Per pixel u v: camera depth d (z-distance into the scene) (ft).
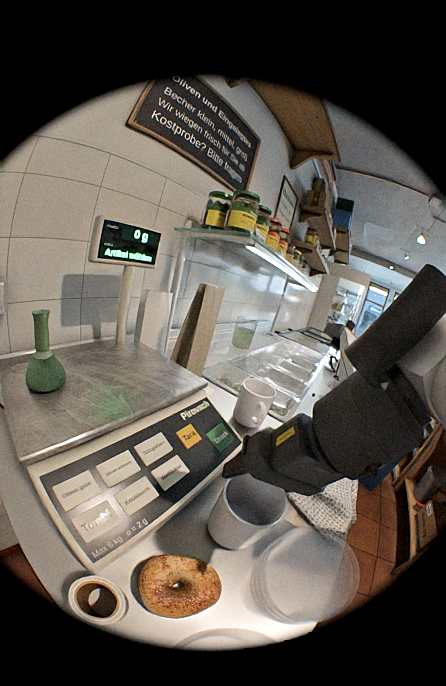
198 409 1.262
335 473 0.504
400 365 0.379
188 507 0.908
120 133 1.001
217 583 0.513
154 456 0.900
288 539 0.797
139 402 1.027
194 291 2.734
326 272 6.712
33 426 0.666
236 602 0.486
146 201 1.596
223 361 2.771
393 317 0.343
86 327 1.753
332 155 2.488
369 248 11.830
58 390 0.916
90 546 0.498
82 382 1.038
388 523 3.205
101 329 1.896
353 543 2.861
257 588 0.551
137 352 1.552
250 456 0.626
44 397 0.836
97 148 0.965
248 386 1.717
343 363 0.665
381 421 0.366
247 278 3.672
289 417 1.848
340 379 0.644
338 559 0.660
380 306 20.261
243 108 1.547
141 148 1.227
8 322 1.142
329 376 3.289
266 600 0.493
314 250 4.439
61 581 0.385
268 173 2.708
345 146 3.574
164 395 1.139
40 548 0.468
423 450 3.809
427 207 3.825
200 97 1.120
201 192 2.009
